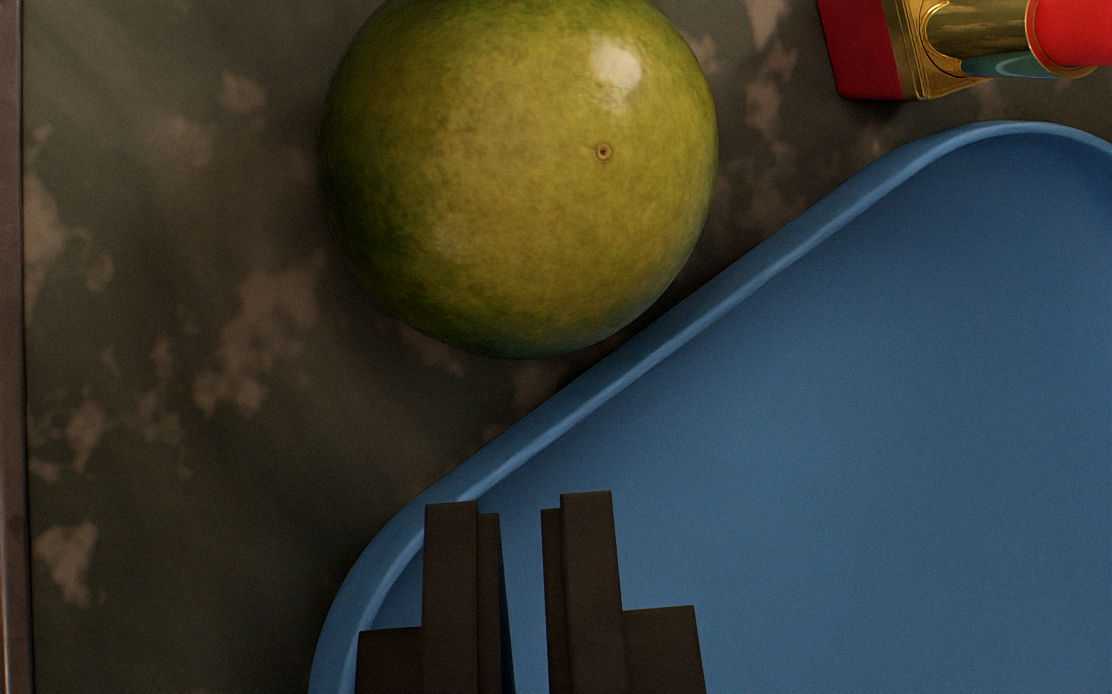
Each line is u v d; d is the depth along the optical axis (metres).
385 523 0.409
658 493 0.433
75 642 0.383
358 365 0.404
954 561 0.467
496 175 0.357
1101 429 0.482
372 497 0.408
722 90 0.435
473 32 0.361
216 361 0.392
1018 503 0.473
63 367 0.378
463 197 0.358
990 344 0.467
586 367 0.426
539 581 0.423
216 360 0.392
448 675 0.236
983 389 0.467
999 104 0.465
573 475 0.425
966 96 0.461
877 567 0.458
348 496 0.405
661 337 0.408
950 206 0.459
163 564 0.390
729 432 0.440
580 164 0.360
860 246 0.450
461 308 0.368
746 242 0.440
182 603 0.392
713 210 0.436
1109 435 0.483
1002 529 0.472
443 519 0.261
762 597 0.446
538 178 0.358
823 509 0.451
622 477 0.429
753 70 0.438
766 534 0.445
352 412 0.405
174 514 0.390
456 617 0.245
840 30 0.439
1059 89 0.472
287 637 0.402
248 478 0.396
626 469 0.430
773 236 0.429
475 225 0.359
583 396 0.401
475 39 0.360
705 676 0.441
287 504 0.400
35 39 0.371
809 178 0.445
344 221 0.369
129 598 0.387
